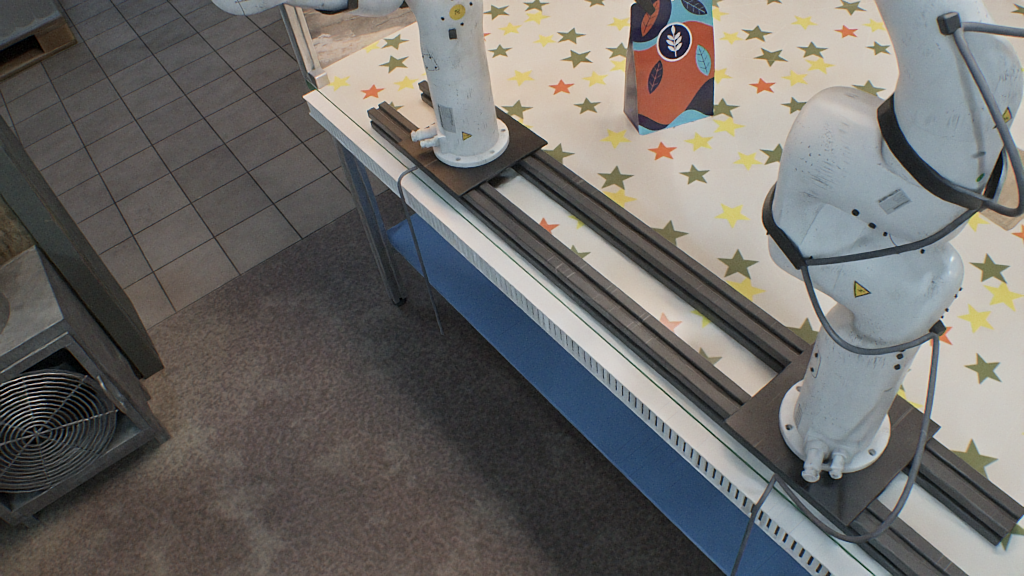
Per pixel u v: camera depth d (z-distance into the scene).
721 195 1.200
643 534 1.587
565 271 1.079
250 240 2.283
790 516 0.863
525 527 1.625
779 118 1.305
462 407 1.835
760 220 1.158
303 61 1.482
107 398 1.616
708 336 1.033
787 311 1.045
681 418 0.961
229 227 2.331
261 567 1.622
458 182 1.213
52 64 3.144
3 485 1.563
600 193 1.172
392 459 1.763
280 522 1.687
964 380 0.944
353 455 1.780
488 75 1.163
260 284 2.162
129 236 2.358
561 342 1.105
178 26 3.201
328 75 1.533
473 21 1.065
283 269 2.190
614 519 1.615
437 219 1.251
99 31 3.277
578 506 1.643
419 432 1.802
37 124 2.850
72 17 3.410
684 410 0.971
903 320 0.639
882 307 0.646
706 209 1.184
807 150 0.604
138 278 2.233
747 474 0.903
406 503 1.689
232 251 2.261
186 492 1.757
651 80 1.250
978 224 1.107
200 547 1.664
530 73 1.461
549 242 1.118
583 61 1.469
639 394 0.990
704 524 1.351
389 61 1.541
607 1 1.603
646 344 0.987
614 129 1.329
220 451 1.821
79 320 1.592
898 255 0.632
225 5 0.844
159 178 2.529
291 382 1.932
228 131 2.653
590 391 1.556
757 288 1.076
